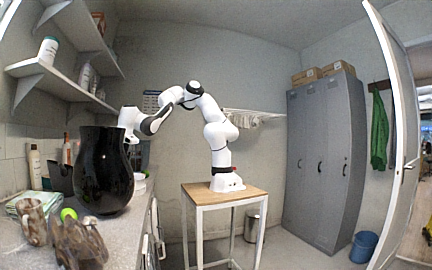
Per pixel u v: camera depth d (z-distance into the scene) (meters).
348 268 0.810
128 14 1.394
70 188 0.478
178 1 1.317
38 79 0.340
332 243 1.100
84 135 0.381
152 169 1.294
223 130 0.908
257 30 1.812
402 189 0.449
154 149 1.571
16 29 0.191
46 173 0.544
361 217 1.163
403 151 0.438
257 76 1.942
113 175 0.394
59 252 0.136
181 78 1.668
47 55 0.344
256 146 1.903
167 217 1.579
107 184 0.374
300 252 1.286
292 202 1.774
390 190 0.893
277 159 1.991
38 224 0.173
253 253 1.398
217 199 0.780
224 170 0.917
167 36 1.627
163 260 1.242
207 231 1.700
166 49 1.623
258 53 1.965
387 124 0.981
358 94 1.192
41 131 0.517
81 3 0.407
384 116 0.983
